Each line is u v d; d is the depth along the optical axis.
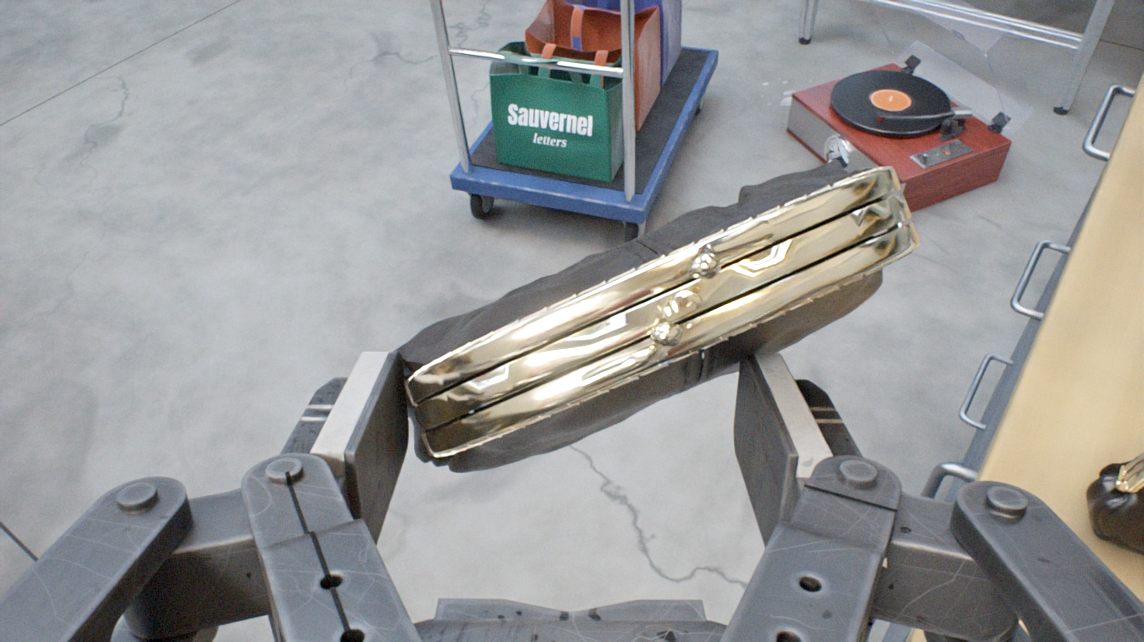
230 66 2.720
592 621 0.092
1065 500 0.447
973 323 1.741
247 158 2.335
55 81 2.731
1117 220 0.602
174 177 2.292
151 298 1.949
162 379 1.767
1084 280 0.561
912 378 1.649
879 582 0.113
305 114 2.479
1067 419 0.483
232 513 0.115
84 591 0.094
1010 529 0.104
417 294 1.903
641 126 2.025
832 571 0.090
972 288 1.812
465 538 1.461
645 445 1.576
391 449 0.148
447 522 1.485
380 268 1.973
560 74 1.963
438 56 2.677
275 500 0.110
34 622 0.089
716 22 2.727
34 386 1.774
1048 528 0.104
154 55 2.812
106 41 2.913
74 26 3.019
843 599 0.086
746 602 0.086
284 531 0.104
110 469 1.609
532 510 1.492
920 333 1.730
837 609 0.085
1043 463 0.464
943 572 0.109
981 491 0.112
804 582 0.090
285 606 0.085
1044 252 1.878
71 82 2.718
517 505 1.501
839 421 0.138
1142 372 0.504
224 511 0.115
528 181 1.901
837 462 0.118
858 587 0.088
